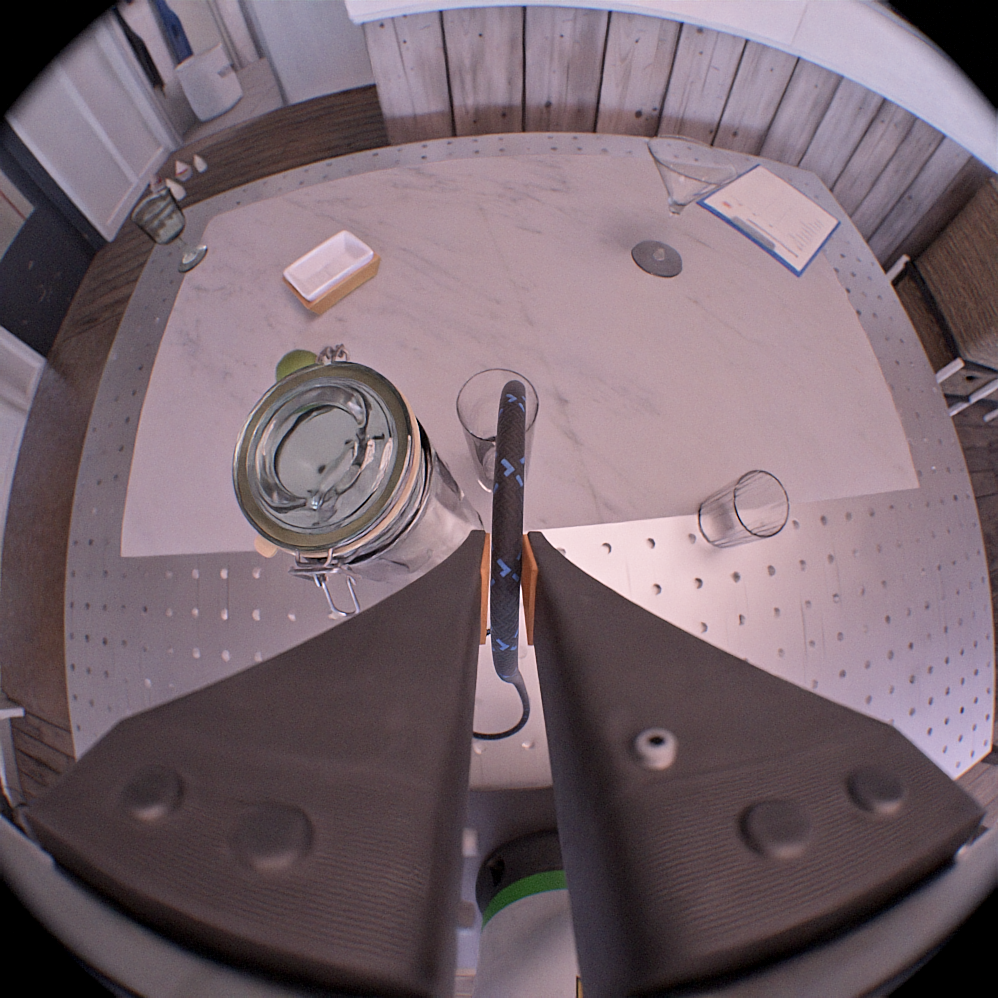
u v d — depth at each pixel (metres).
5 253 0.975
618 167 0.629
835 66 0.456
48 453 0.817
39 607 0.697
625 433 0.486
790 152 0.779
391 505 0.168
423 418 0.496
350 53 1.734
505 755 0.399
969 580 0.416
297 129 1.867
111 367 0.552
